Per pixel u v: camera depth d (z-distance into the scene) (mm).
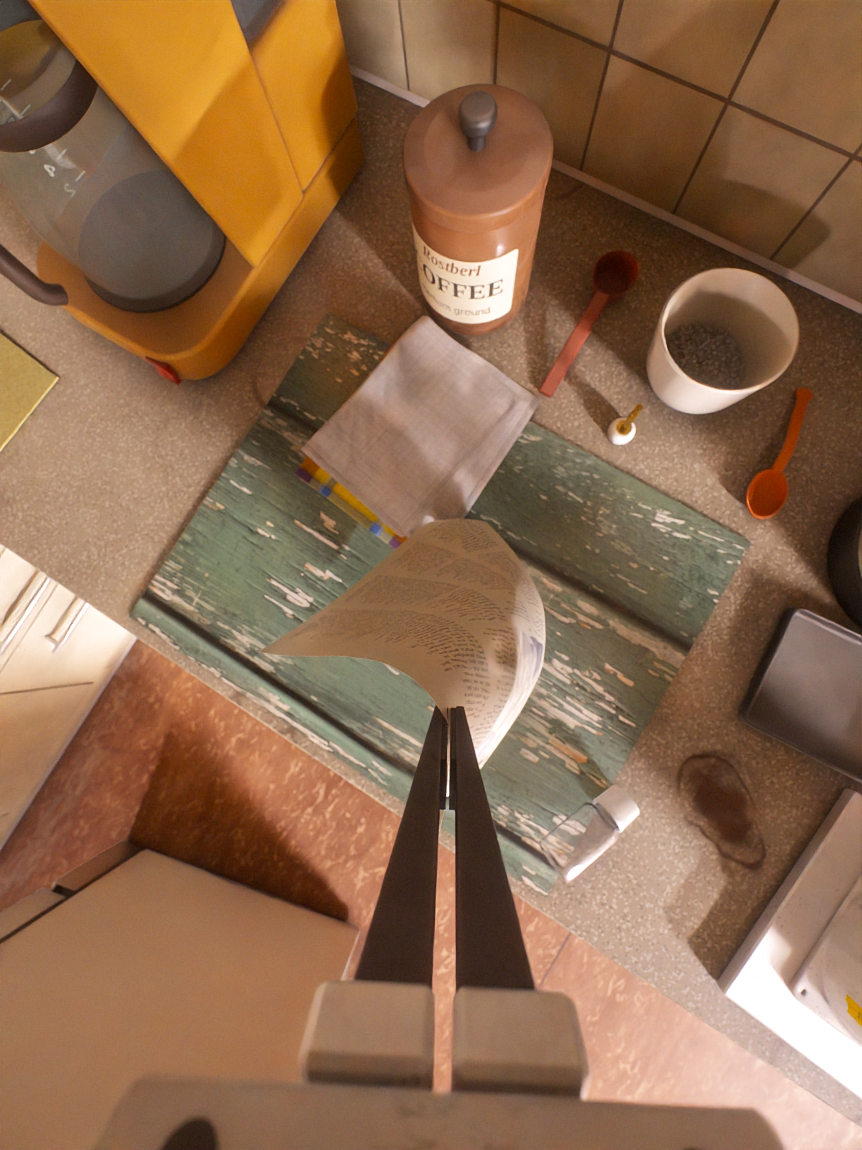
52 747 1219
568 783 400
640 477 424
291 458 447
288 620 432
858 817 371
